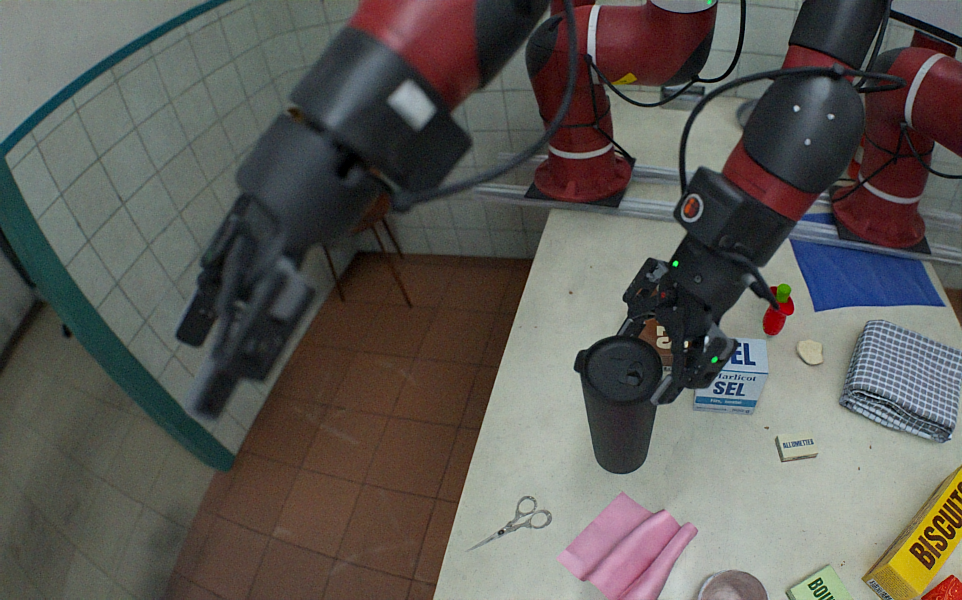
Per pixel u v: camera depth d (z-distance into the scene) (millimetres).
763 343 623
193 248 1197
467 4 226
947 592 417
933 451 598
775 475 597
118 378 958
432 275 2002
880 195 842
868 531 530
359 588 1114
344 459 1400
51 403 1445
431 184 275
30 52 497
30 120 560
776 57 1335
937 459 588
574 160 949
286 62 1479
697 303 449
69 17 585
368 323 1816
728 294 429
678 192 1059
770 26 1270
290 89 1541
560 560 528
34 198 621
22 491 1073
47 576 857
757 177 380
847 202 925
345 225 246
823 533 535
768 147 367
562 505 581
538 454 633
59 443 1302
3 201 520
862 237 880
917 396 594
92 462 1276
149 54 897
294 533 1211
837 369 712
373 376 1634
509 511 575
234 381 213
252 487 1305
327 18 1359
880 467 591
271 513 1249
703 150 1195
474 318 1823
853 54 445
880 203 849
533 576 517
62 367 1610
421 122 244
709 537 545
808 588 470
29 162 586
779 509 564
